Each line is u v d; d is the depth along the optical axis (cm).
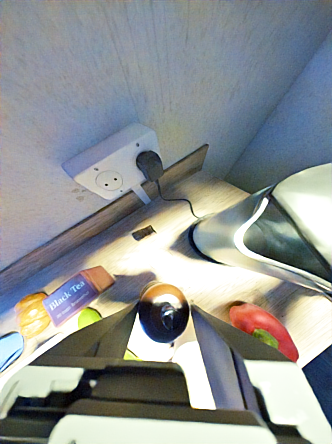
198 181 32.6
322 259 5.3
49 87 8.5
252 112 25.7
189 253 25.9
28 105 8.6
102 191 16.1
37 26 6.6
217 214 14.8
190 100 15.3
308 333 18.4
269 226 19.5
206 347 6.3
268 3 11.5
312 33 17.2
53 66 7.9
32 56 7.2
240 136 32.1
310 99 25.0
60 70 8.2
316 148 30.2
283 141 33.6
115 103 11.3
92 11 7.1
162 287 10.4
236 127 27.1
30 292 29.1
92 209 22.8
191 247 25.7
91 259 29.5
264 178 46.8
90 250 30.5
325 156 30.3
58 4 6.4
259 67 17.0
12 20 6.1
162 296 9.6
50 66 7.8
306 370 69.8
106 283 23.8
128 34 8.5
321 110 25.2
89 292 20.8
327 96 23.4
